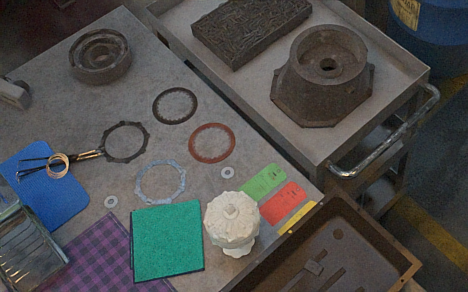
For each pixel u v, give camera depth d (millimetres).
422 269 2504
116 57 1997
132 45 2050
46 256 1618
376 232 1588
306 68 1949
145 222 1672
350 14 2157
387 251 1593
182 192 1732
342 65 1955
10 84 1878
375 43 2140
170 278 1589
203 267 1599
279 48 2130
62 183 1746
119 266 1607
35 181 1750
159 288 1573
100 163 1788
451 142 2857
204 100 1918
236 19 2134
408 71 2070
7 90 1864
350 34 1946
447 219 2632
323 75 1916
